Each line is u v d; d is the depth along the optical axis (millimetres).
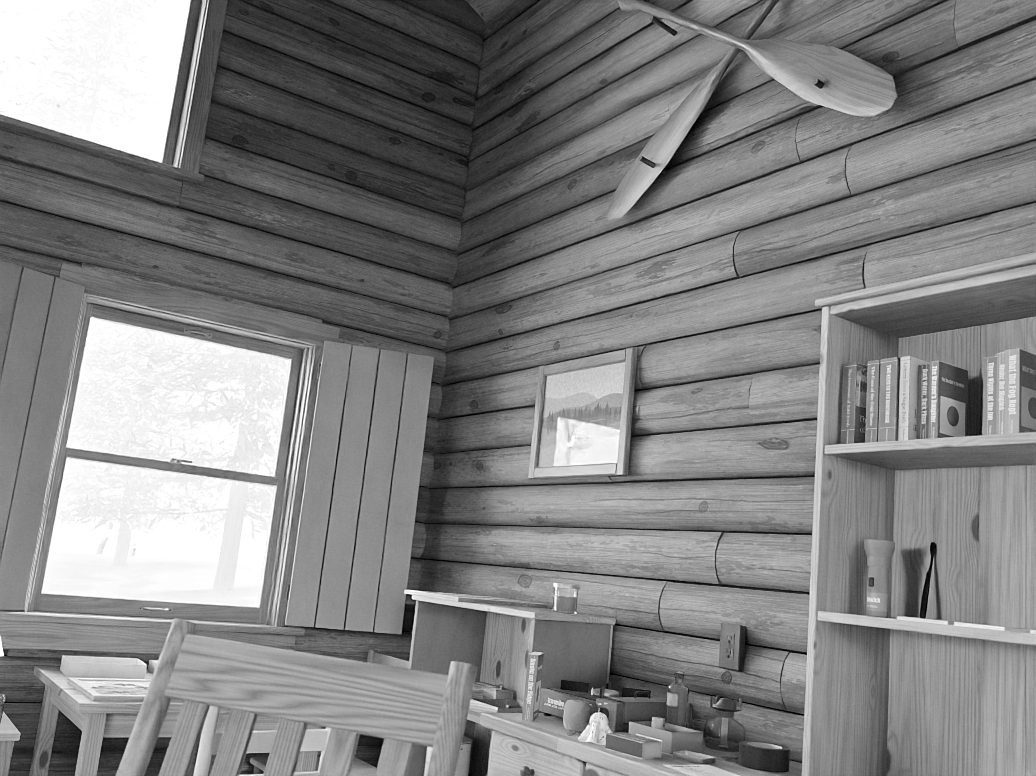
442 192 4407
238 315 3802
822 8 2895
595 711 2614
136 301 3592
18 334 3253
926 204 2446
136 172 3667
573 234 3724
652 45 3525
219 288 3808
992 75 2369
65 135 3484
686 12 3388
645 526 3113
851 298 2184
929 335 2314
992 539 2096
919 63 2566
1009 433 1905
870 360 2314
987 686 2046
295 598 3755
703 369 3002
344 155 4155
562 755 2429
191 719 1376
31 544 3267
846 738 2136
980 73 2394
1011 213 2266
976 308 2097
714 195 3132
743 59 3096
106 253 3575
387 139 4282
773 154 2921
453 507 4062
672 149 3242
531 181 4040
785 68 2824
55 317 3357
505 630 3544
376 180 4232
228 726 1354
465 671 1280
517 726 2585
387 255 4230
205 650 1417
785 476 2703
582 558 3298
